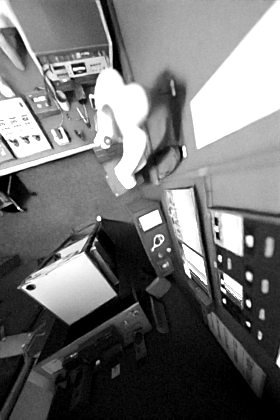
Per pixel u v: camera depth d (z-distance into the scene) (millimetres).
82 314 911
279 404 727
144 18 485
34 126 733
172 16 382
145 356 1359
